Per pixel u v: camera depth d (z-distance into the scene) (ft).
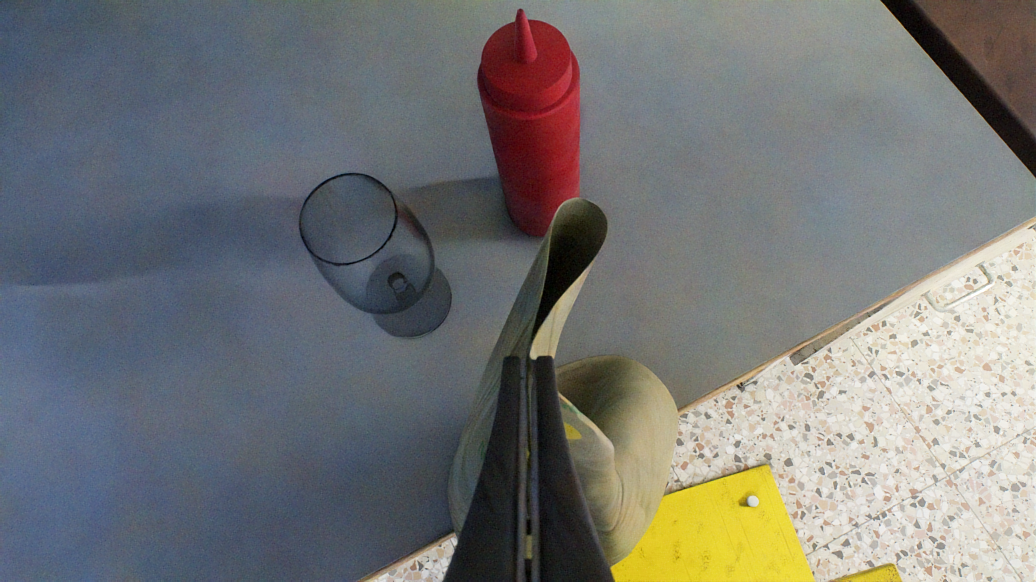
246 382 1.619
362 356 1.615
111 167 1.833
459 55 1.850
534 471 0.370
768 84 1.745
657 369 1.548
